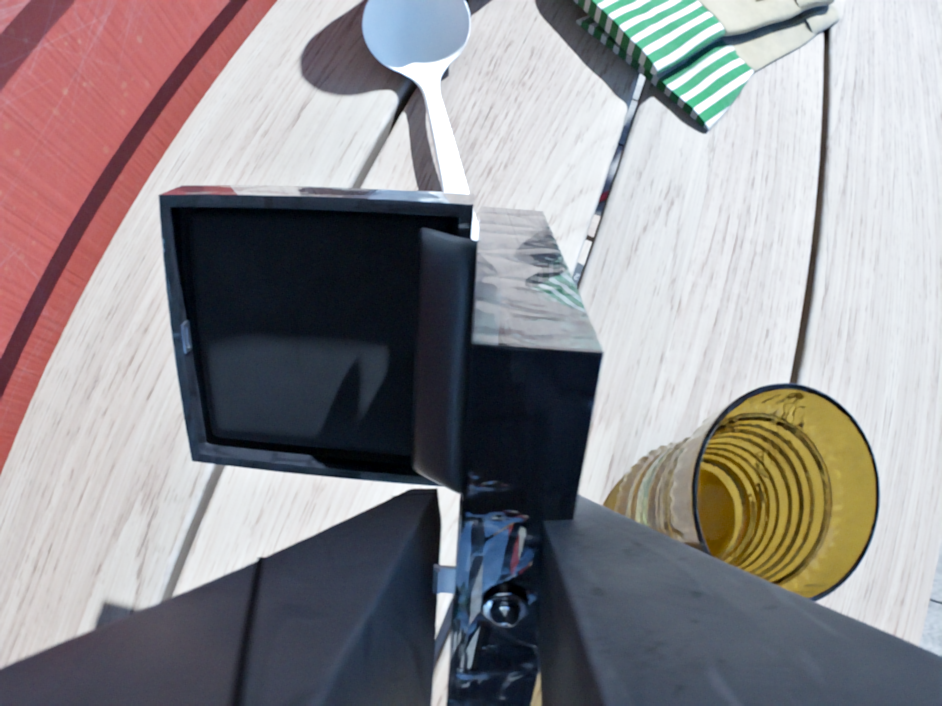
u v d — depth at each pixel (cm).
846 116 38.7
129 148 37.9
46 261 32.8
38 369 35.7
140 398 31.5
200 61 41.2
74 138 31.6
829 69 40.5
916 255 35.2
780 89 39.1
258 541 29.4
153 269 33.9
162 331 32.8
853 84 39.9
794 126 38.1
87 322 32.9
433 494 10.6
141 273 33.9
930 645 92.5
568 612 5.2
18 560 28.3
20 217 29.6
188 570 28.8
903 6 43.7
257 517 29.8
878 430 31.5
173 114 40.9
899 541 29.4
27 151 28.5
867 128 38.5
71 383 31.7
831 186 36.6
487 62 38.9
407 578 7.1
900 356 32.9
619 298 33.7
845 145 37.8
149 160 40.3
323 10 40.5
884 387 32.3
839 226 35.6
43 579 28.1
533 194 35.7
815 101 39.0
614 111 37.8
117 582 28.4
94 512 29.5
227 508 29.9
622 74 38.8
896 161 37.7
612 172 122.5
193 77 41.3
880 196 36.6
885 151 37.9
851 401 32.0
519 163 36.3
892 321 33.7
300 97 37.8
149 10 33.0
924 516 29.8
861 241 35.4
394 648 5.9
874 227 35.8
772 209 35.8
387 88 38.0
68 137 31.1
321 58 38.9
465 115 37.4
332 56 39.0
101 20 29.7
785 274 34.4
